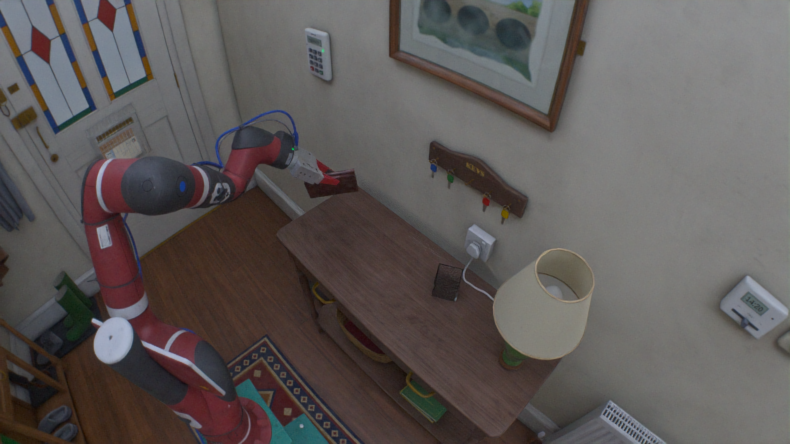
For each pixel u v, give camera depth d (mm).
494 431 921
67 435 1252
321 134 1602
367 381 1800
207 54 1853
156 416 1555
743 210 517
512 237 1089
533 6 641
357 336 1750
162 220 2247
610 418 988
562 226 923
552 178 869
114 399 1571
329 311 1858
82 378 1612
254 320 1996
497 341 1107
